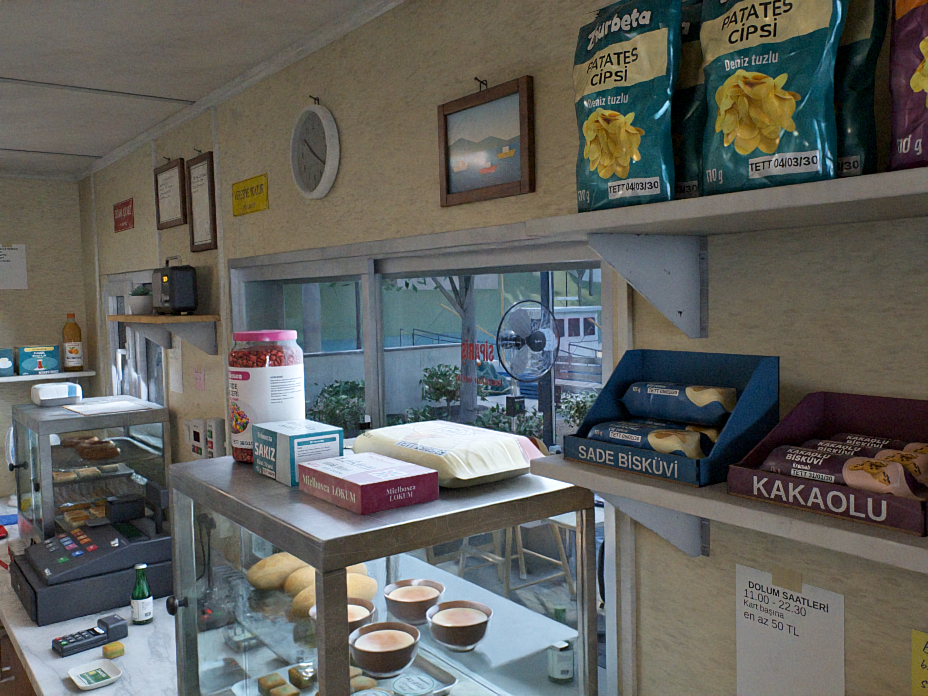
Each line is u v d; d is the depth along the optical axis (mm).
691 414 966
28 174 3916
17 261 3921
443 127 1547
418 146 1648
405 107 1678
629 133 925
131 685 1970
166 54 2101
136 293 2912
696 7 952
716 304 1099
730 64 807
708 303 1109
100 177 3704
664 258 1072
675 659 1192
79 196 4055
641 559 1233
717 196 794
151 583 2515
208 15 1819
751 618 1083
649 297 1057
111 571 2460
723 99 824
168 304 2570
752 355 974
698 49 941
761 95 789
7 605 2513
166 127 2866
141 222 3235
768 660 1067
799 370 1008
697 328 1117
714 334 1105
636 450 938
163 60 2153
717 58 819
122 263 3496
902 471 733
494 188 1437
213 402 2697
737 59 800
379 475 1140
